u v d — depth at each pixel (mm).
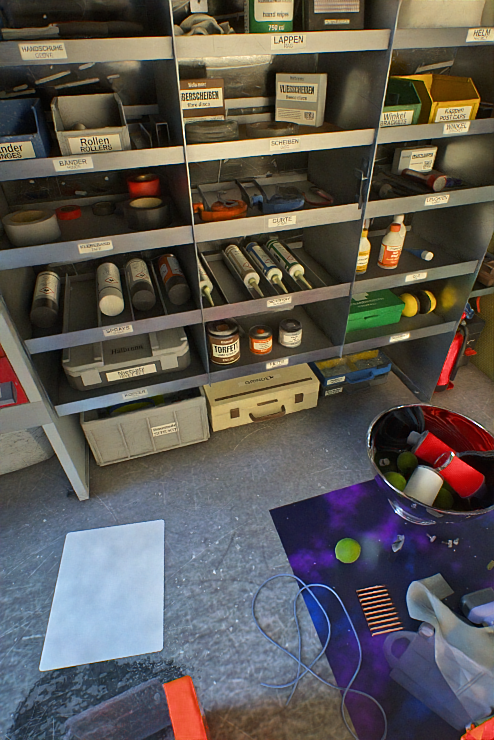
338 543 1127
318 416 1566
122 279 1268
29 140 800
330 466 1385
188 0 923
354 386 1659
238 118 1102
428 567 1118
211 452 1444
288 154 1230
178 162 833
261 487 1328
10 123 929
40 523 1248
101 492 1328
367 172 967
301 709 891
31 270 1185
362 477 1348
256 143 855
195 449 1456
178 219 1037
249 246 1334
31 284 1151
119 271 1284
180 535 1207
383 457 1283
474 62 1120
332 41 783
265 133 931
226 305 1077
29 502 1306
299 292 1121
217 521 1239
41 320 1047
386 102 1095
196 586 1095
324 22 830
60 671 955
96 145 837
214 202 1054
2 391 954
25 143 801
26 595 1088
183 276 1155
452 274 1249
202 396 1347
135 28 790
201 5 928
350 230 1097
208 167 1187
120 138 842
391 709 887
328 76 1045
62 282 1252
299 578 1104
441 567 1117
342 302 1224
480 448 1209
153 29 873
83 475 1339
